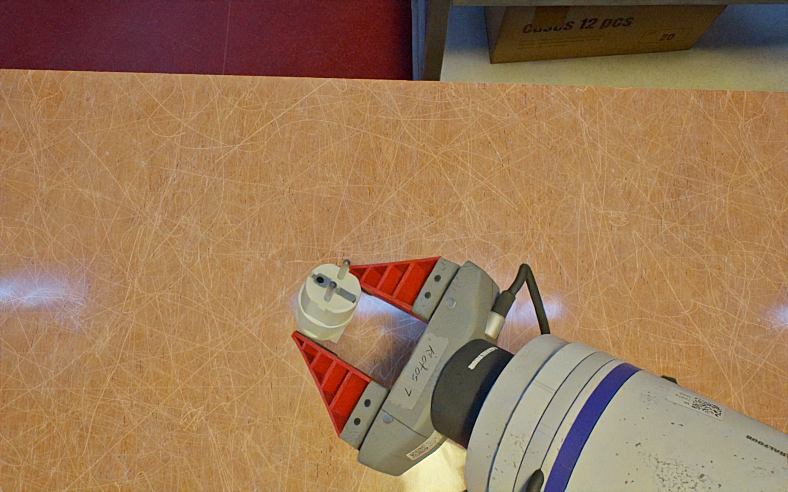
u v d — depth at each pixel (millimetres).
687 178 634
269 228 626
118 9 1647
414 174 637
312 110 654
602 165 638
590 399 272
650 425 257
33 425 585
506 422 284
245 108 655
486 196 631
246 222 627
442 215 627
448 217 627
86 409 588
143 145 647
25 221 630
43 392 592
